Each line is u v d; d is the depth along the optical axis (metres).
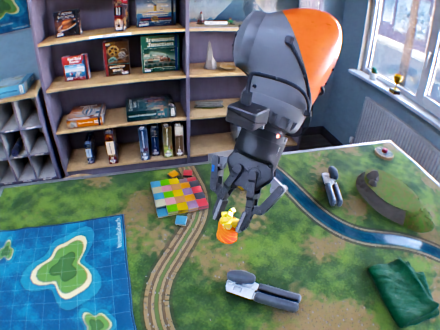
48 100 1.982
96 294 0.646
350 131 2.738
